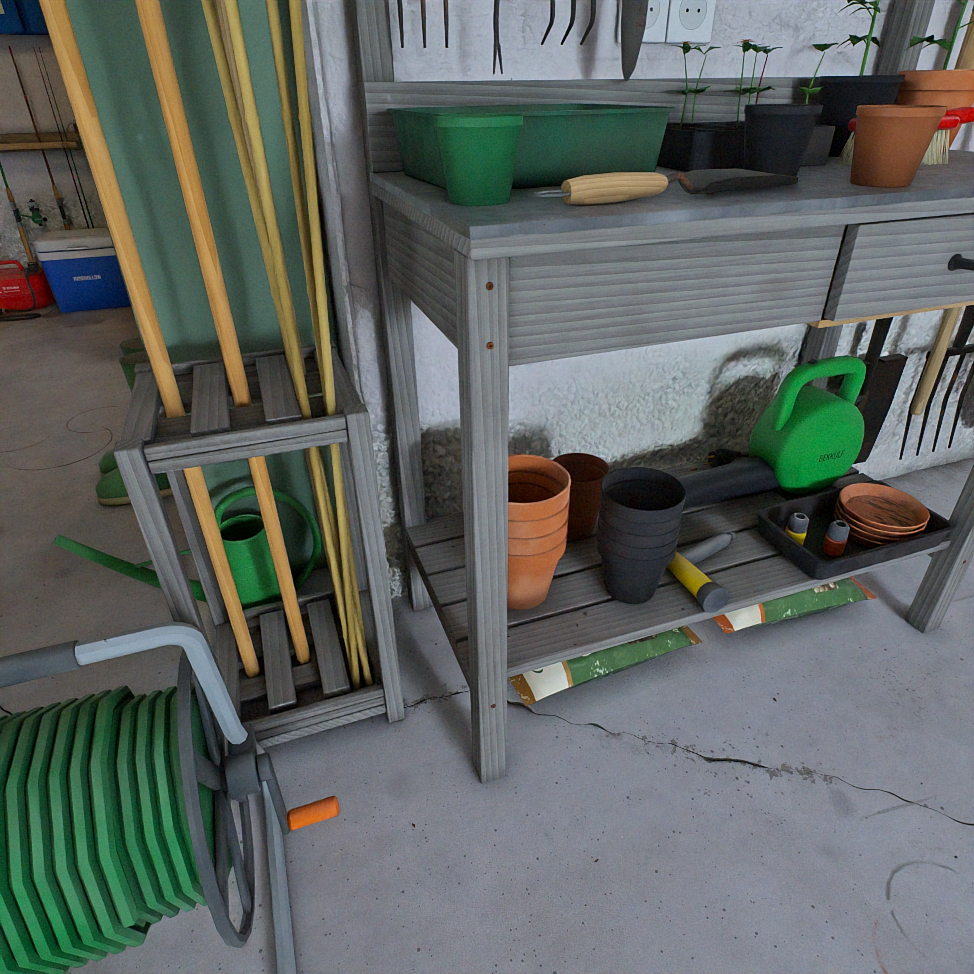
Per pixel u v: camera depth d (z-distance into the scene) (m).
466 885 0.919
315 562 1.387
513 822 0.996
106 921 0.644
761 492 1.328
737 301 0.758
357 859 0.951
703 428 1.497
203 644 0.653
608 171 0.806
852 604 1.400
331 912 0.891
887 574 1.483
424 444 1.267
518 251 0.608
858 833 0.977
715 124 1.046
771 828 0.984
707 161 0.892
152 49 0.712
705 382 1.431
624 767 1.074
